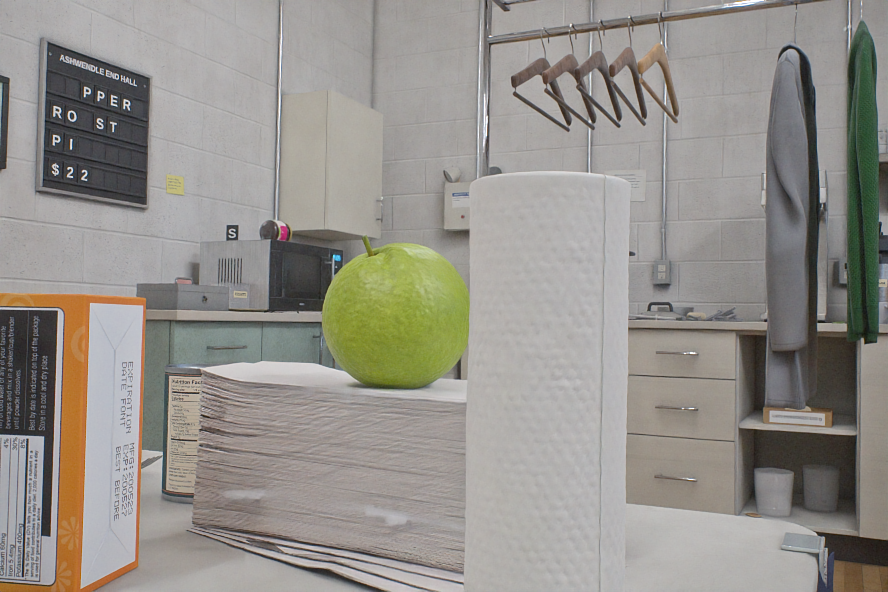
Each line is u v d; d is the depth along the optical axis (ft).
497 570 1.090
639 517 2.027
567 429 1.071
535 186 1.082
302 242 14.063
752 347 12.574
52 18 9.628
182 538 1.757
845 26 12.611
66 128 9.759
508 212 1.098
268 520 1.734
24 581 1.373
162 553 1.644
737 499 10.924
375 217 14.284
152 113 11.018
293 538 1.703
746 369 11.833
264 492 1.748
